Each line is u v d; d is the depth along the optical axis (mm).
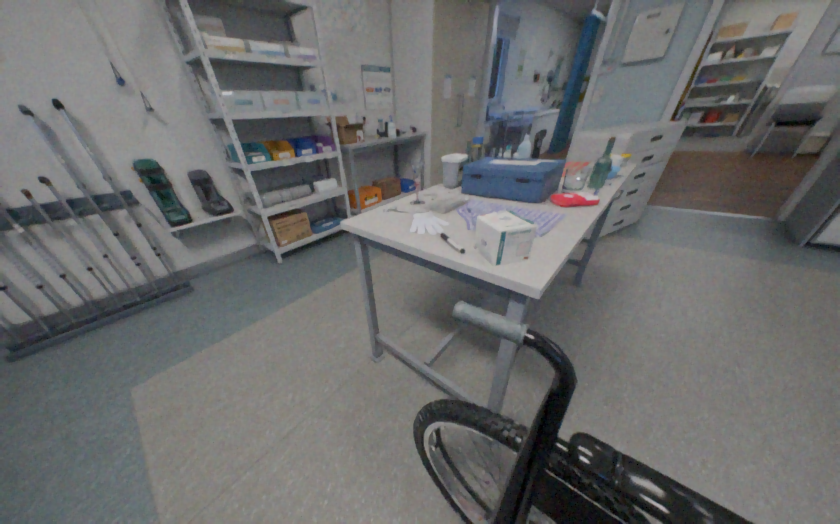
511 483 304
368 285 1169
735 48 5897
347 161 3074
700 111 6572
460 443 1053
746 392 1188
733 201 3006
